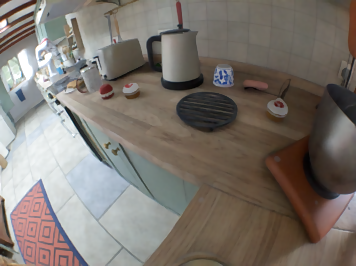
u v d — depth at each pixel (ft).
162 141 1.148
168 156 1.031
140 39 2.754
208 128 1.204
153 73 2.350
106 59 2.063
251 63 1.910
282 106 1.072
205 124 1.157
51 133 6.516
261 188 0.750
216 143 1.072
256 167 0.868
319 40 1.020
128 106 1.614
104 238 2.755
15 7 1.858
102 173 4.381
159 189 2.156
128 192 3.833
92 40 3.653
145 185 2.571
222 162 0.940
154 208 3.435
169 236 0.620
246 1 1.310
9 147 6.057
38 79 6.021
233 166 0.904
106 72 2.227
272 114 1.147
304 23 1.027
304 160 0.690
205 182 0.851
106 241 2.695
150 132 1.241
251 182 0.795
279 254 0.422
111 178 4.222
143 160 1.636
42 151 5.431
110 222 3.125
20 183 3.851
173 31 1.364
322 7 0.673
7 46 5.270
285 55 1.503
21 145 6.039
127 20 2.549
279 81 1.783
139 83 2.089
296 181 0.622
